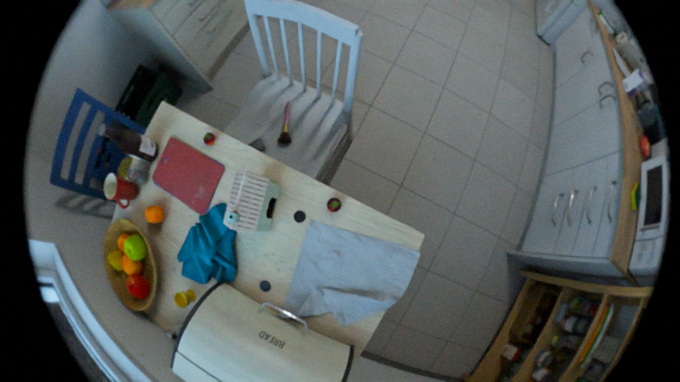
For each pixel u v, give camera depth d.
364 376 1.009
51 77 0.420
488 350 1.276
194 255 0.606
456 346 1.286
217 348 0.457
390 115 1.477
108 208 1.081
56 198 0.599
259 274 0.640
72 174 0.625
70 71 0.622
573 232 0.842
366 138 1.455
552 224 1.032
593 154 0.838
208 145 0.687
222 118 1.475
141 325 0.553
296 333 0.566
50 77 0.406
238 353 0.465
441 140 1.455
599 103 0.794
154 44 1.061
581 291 0.885
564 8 1.076
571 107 1.124
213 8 1.029
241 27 1.399
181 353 0.434
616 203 0.592
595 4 0.698
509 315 1.206
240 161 0.681
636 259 0.413
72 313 0.335
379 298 0.617
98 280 0.546
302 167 0.969
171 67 1.414
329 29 0.639
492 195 1.412
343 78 1.507
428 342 1.294
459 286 1.341
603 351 0.438
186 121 0.699
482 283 1.341
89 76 0.839
